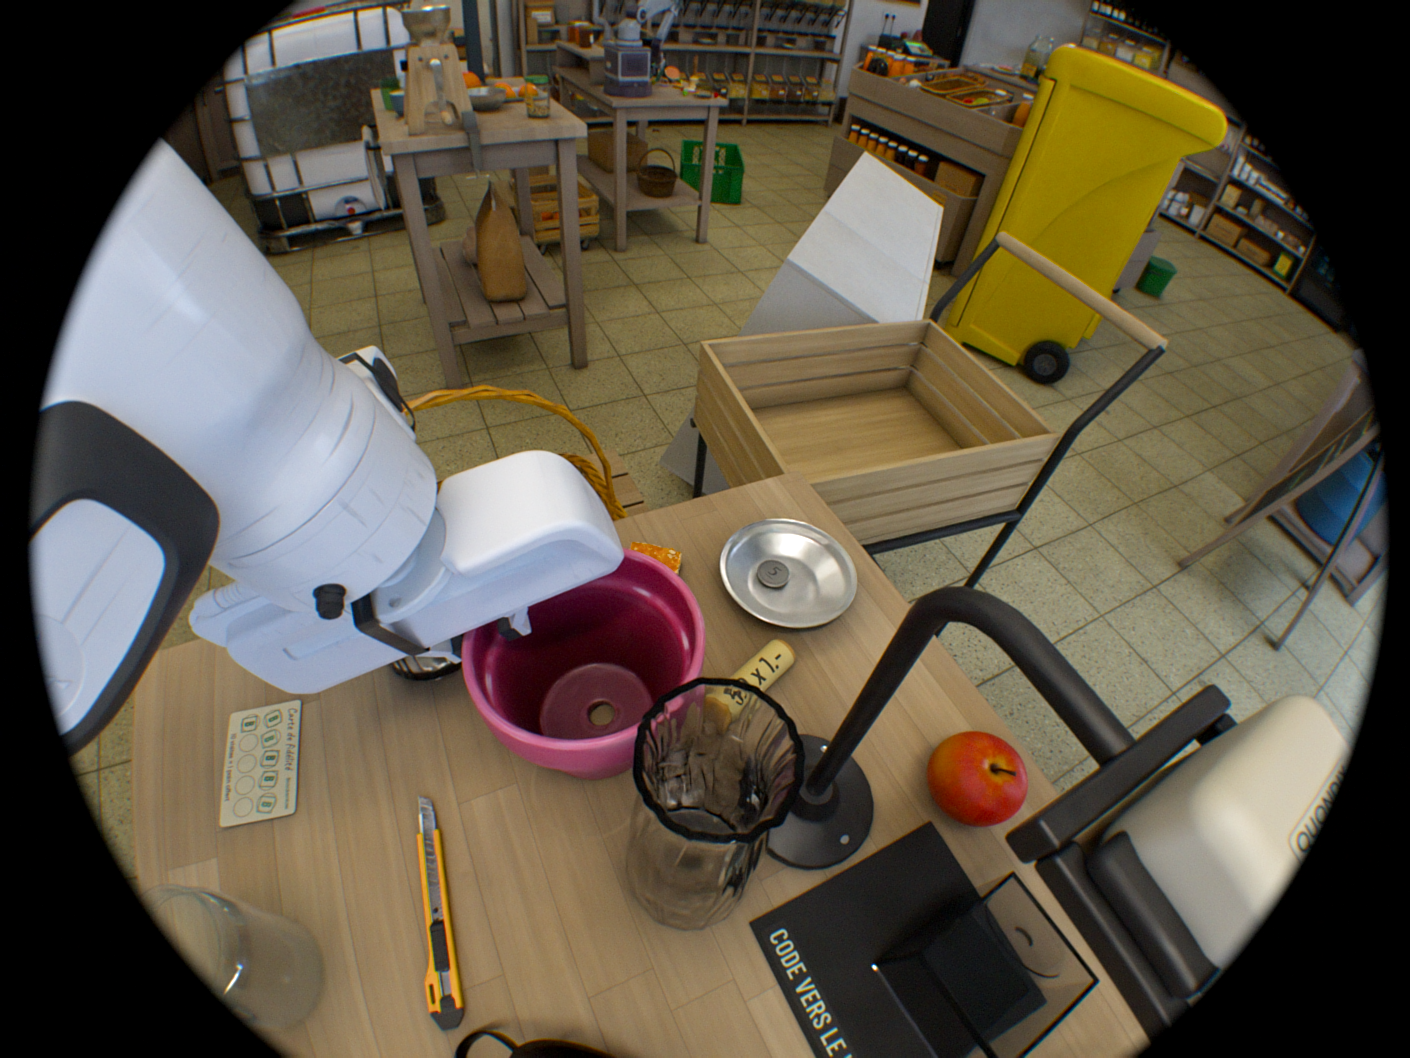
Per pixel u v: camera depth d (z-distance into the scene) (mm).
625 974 331
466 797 392
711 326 2666
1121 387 916
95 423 114
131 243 110
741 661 484
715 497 611
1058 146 2037
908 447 1199
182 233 123
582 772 372
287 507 175
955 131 2972
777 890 371
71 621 114
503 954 331
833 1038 313
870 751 441
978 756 379
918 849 393
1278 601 1832
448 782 397
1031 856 149
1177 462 2319
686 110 2740
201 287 130
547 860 371
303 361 169
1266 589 1866
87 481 111
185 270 125
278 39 2208
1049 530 1958
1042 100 1965
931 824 405
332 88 2488
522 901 352
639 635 428
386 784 391
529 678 411
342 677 305
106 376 116
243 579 193
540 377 2286
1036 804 420
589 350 2445
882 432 1225
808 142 5199
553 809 393
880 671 268
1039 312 2461
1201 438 2473
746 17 4745
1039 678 183
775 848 381
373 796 384
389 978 313
